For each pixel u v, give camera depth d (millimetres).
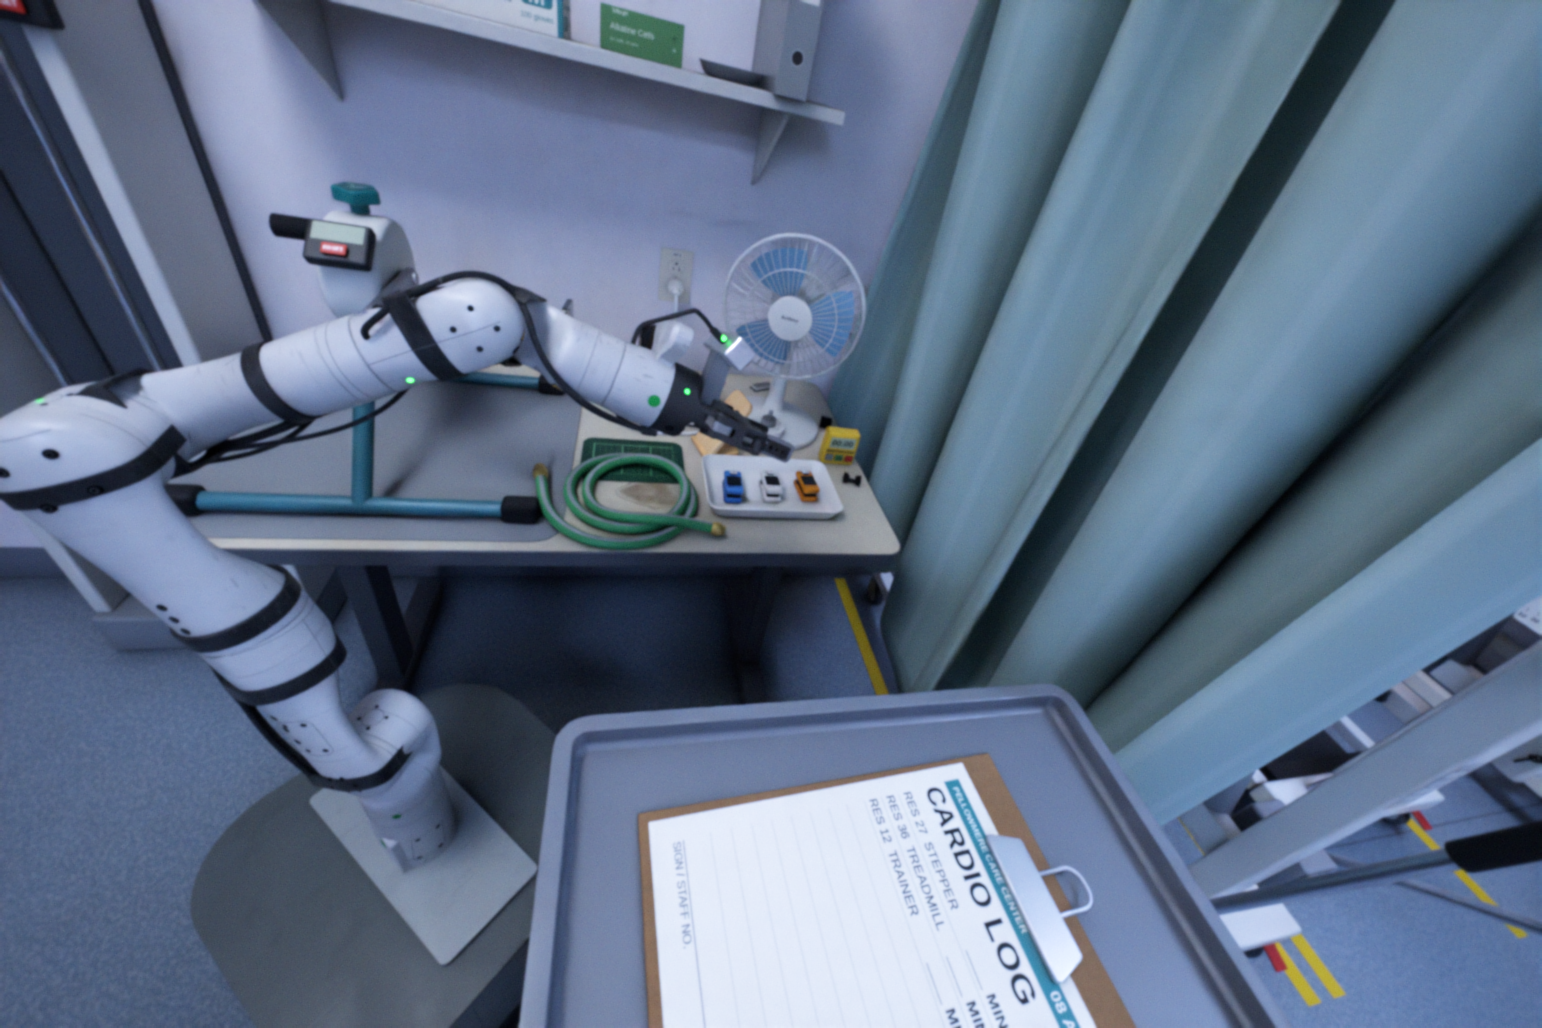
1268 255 481
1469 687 1278
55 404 414
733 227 1197
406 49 925
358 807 873
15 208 928
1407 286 442
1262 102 589
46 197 928
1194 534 607
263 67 904
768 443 594
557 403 1109
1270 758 580
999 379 868
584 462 946
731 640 1658
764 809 440
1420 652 457
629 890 384
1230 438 543
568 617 1603
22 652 1234
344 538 741
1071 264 757
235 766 1147
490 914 804
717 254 1225
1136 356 812
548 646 1516
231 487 769
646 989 346
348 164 1002
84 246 977
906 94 1107
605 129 1046
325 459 850
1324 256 452
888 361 1425
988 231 977
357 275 708
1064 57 828
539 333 535
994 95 879
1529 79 365
